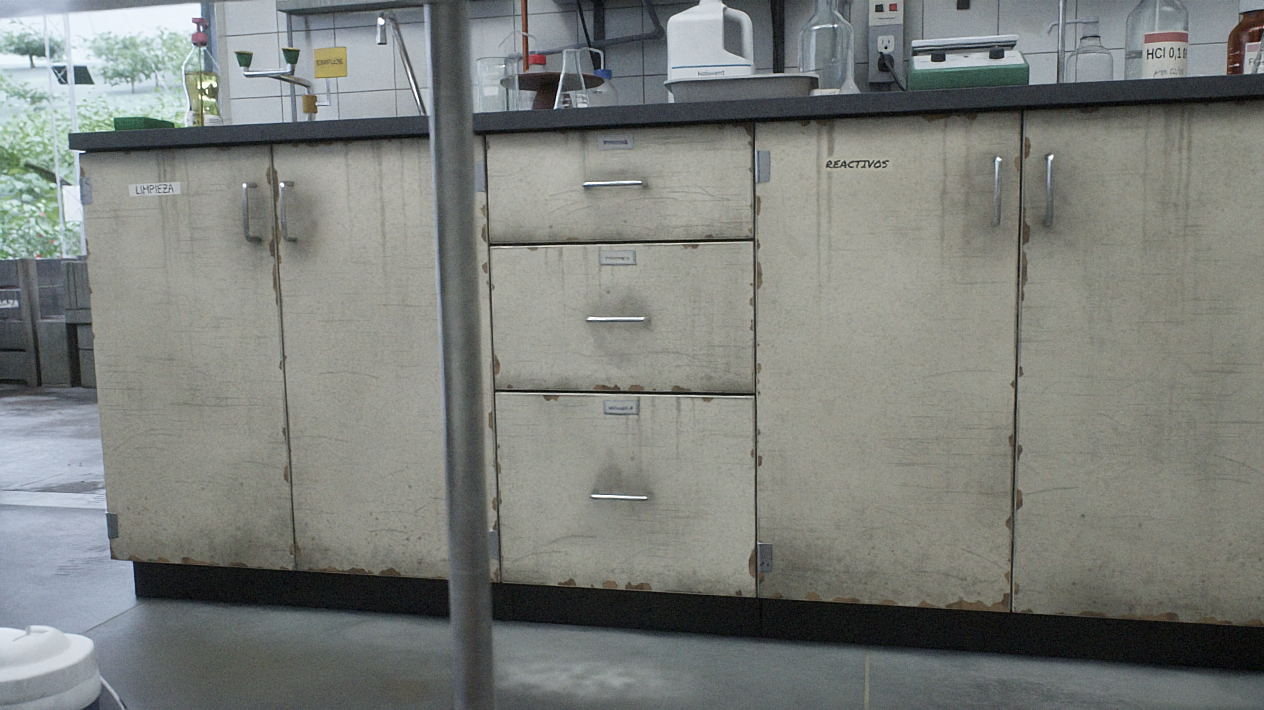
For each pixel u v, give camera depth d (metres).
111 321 1.949
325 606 1.984
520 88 2.083
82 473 3.240
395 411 1.838
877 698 1.552
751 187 1.652
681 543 1.747
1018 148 1.556
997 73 1.630
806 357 1.664
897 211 1.606
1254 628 1.616
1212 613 1.571
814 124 1.619
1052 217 1.525
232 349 1.898
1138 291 1.542
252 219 1.858
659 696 1.573
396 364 1.827
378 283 1.817
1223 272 1.513
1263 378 1.518
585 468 1.770
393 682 1.642
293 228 1.842
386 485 1.859
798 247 1.647
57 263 5.547
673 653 1.736
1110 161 1.530
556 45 2.360
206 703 1.579
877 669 1.655
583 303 1.737
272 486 1.912
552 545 1.800
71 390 5.193
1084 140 1.535
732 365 1.692
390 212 1.796
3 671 1.082
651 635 1.817
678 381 1.716
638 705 1.544
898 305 1.622
